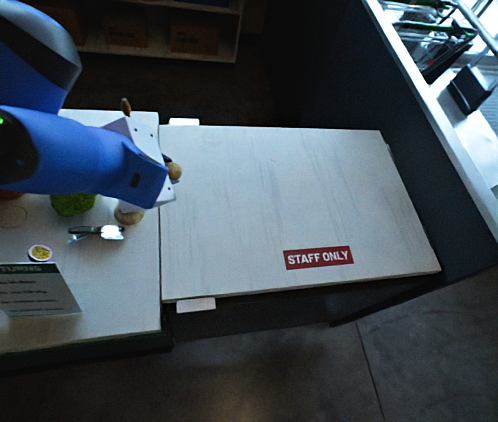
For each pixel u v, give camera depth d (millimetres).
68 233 809
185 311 774
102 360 1277
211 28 2367
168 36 2570
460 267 920
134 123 481
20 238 780
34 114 289
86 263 781
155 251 830
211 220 906
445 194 960
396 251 977
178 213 897
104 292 756
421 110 1039
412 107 1077
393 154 1184
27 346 674
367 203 1049
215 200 942
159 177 409
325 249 931
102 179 373
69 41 341
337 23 1537
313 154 1112
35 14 313
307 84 1914
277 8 2383
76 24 2179
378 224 1015
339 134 1190
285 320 1333
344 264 918
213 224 901
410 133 1092
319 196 1025
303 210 985
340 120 1553
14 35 299
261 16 2694
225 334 1453
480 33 1693
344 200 1037
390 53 1174
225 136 1074
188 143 1029
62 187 320
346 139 1184
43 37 311
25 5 314
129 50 2396
